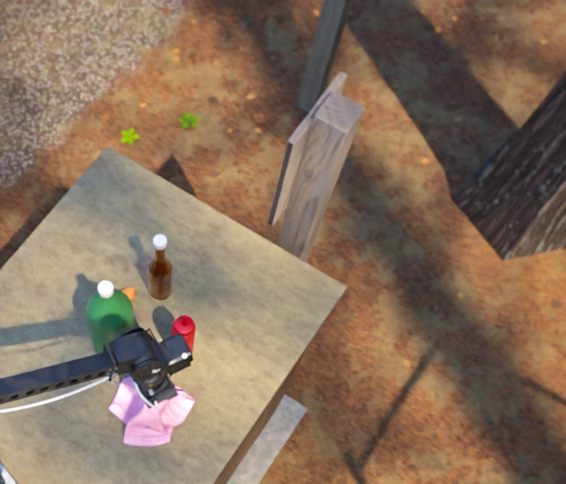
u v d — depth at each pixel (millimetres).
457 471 2622
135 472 1567
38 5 3396
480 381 2739
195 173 3073
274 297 1709
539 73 3226
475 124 3140
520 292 2864
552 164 2539
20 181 3067
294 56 3279
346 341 2801
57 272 1738
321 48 2850
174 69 3262
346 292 2873
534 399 2713
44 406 1621
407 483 2608
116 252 1755
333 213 2998
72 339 1677
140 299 1711
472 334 2805
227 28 3338
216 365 1651
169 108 3190
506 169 2730
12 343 1675
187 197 1807
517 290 2867
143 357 1165
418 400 2715
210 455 1579
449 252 2929
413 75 3234
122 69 3265
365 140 3120
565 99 2379
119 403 1610
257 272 1732
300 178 1769
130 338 1170
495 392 2723
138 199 1806
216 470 1567
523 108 3164
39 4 3398
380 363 2768
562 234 2840
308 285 1719
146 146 3123
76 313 1700
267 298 1708
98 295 1409
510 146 2665
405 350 2785
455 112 3163
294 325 1684
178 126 3156
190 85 3231
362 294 2869
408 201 3013
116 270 1738
